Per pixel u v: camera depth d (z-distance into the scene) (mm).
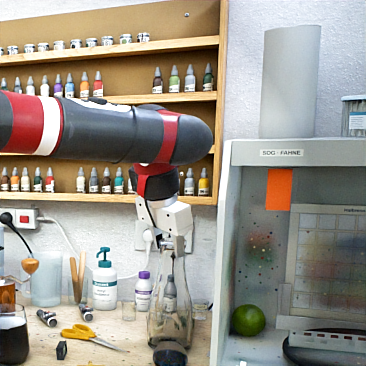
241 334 1246
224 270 1037
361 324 1218
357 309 1222
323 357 1057
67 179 1616
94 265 1638
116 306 1523
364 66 1257
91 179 1535
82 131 831
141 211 1187
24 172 1618
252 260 1320
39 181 1605
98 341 1253
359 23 1246
